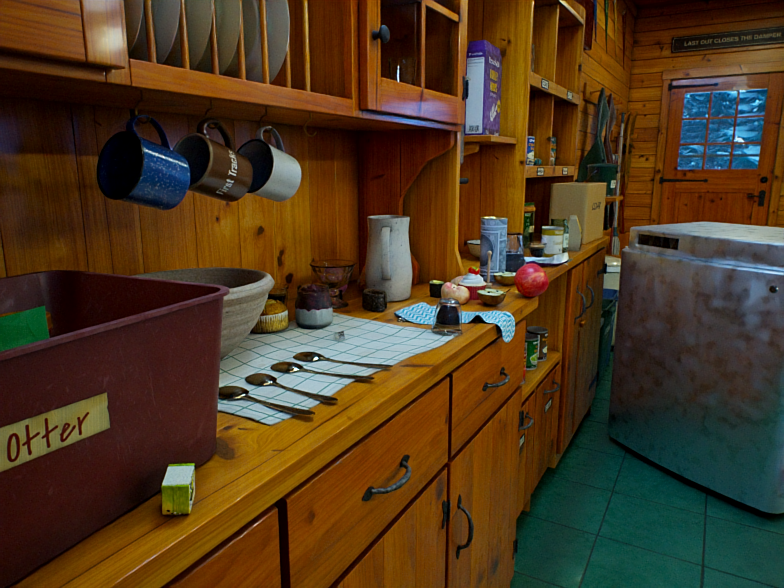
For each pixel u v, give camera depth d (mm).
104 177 761
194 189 830
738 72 5402
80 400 484
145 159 717
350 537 806
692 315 2185
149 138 1051
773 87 5312
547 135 2412
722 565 1838
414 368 950
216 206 1206
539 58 2374
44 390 453
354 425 757
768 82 5324
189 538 524
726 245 2080
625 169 5569
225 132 879
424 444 996
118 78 656
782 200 5430
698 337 2173
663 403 2335
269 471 628
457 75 1412
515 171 2093
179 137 1108
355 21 1047
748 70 5363
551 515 2101
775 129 5359
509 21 2012
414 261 1628
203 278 1084
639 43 5772
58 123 907
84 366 482
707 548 1920
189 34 837
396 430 898
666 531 2009
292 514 682
